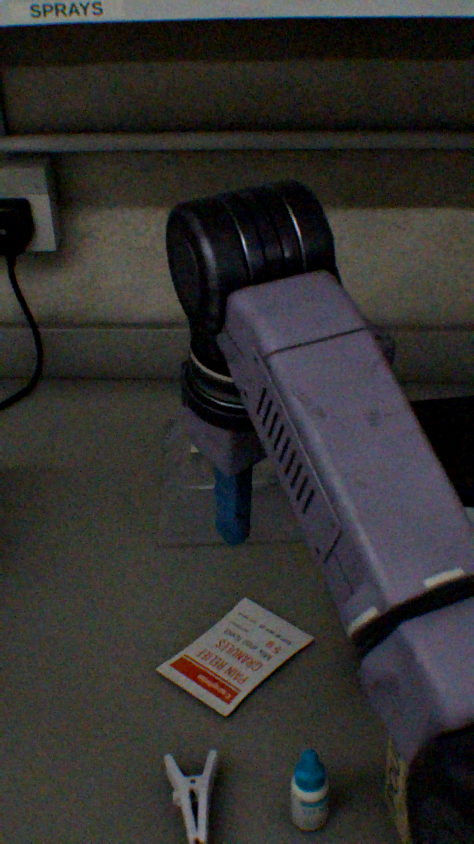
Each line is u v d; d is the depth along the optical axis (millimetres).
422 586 449
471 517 845
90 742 752
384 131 976
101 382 1146
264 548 915
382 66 955
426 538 461
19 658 821
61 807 707
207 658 806
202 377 593
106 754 742
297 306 514
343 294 522
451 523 467
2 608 867
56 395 1128
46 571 903
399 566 453
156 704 778
